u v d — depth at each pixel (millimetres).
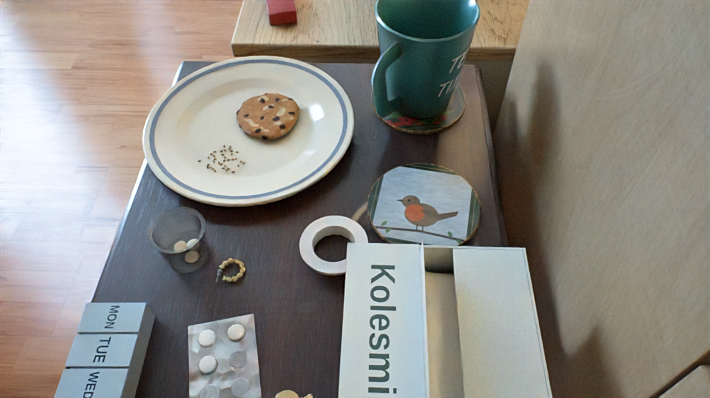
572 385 396
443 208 455
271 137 507
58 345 929
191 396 371
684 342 257
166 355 390
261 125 514
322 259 437
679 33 267
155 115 520
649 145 293
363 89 562
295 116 521
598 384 351
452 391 322
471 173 490
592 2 376
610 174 340
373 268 351
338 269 414
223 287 423
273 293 419
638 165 305
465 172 491
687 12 261
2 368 906
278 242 448
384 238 438
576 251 394
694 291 250
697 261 248
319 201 473
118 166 1177
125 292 422
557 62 445
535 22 510
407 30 523
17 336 940
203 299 417
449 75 482
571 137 409
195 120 530
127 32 1473
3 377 897
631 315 309
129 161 1185
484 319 328
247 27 639
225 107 541
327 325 402
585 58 386
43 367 906
